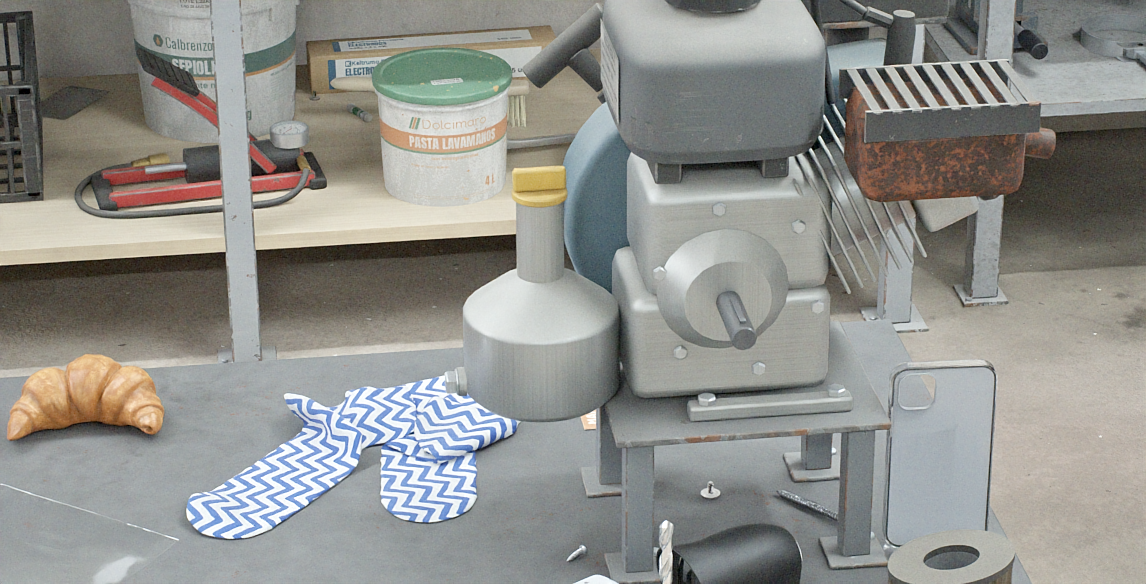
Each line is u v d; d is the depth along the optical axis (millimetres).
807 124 2088
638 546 2214
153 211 3874
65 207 3911
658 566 2143
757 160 2149
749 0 2095
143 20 4068
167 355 3947
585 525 2298
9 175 3910
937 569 2155
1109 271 4174
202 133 4108
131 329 4021
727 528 2292
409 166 3890
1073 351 3942
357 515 2314
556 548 2265
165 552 2264
